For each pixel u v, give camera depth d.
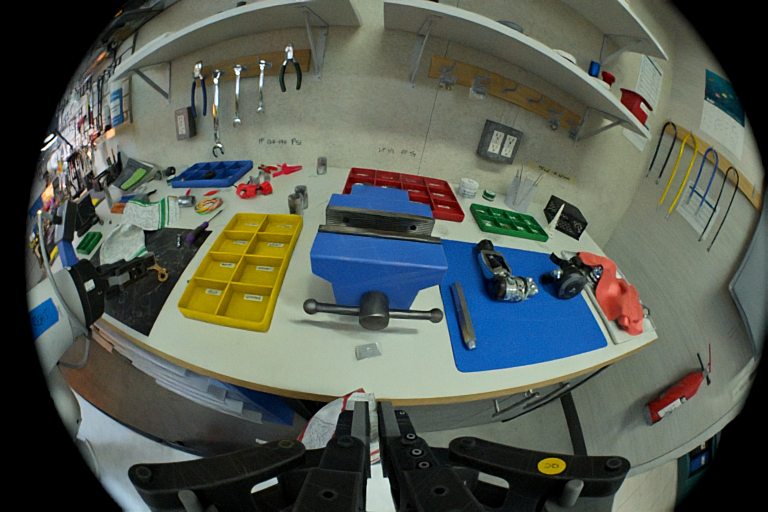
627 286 0.412
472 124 0.607
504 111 0.573
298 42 0.406
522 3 0.313
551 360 0.293
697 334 0.320
